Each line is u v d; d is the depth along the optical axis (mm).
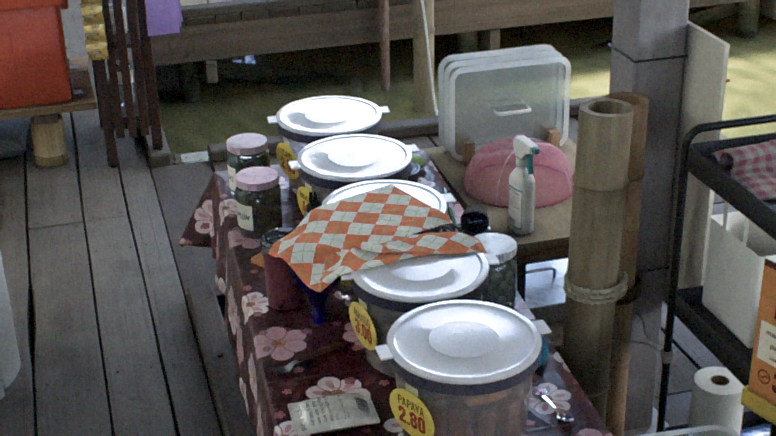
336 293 2802
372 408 2349
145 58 4513
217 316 3533
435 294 2379
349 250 2507
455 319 2292
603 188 2462
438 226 2682
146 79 4547
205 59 6496
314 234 2623
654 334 2963
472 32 6949
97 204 4352
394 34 6730
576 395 2416
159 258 3968
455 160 3527
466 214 2840
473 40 6972
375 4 6625
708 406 2626
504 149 3295
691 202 2730
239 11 6433
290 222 3138
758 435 2766
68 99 4580
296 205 3229
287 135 3182
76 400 3254
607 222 2497
